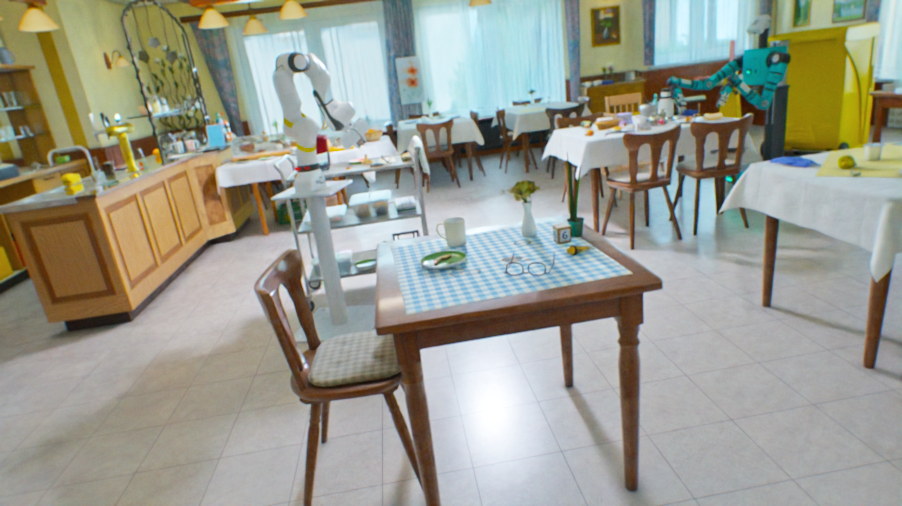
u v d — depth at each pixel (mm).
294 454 2211
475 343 2912
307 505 1875
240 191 5935
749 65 4472
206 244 5437
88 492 2141
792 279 3187
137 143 7205
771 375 2330
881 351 2400
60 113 6203
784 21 8690
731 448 1948
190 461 2248
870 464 1802
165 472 2200
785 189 2492
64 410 2763
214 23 5605
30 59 6005
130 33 7539
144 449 2366
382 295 1674
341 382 1772
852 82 5473
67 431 2574
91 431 2550
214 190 5337
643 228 4397
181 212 4804
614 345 2720
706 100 8232
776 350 2506
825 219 2286
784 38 5625
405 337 1526
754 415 2101
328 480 2041
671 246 3936
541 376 2535
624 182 3954
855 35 5245
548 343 2819
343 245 4962
